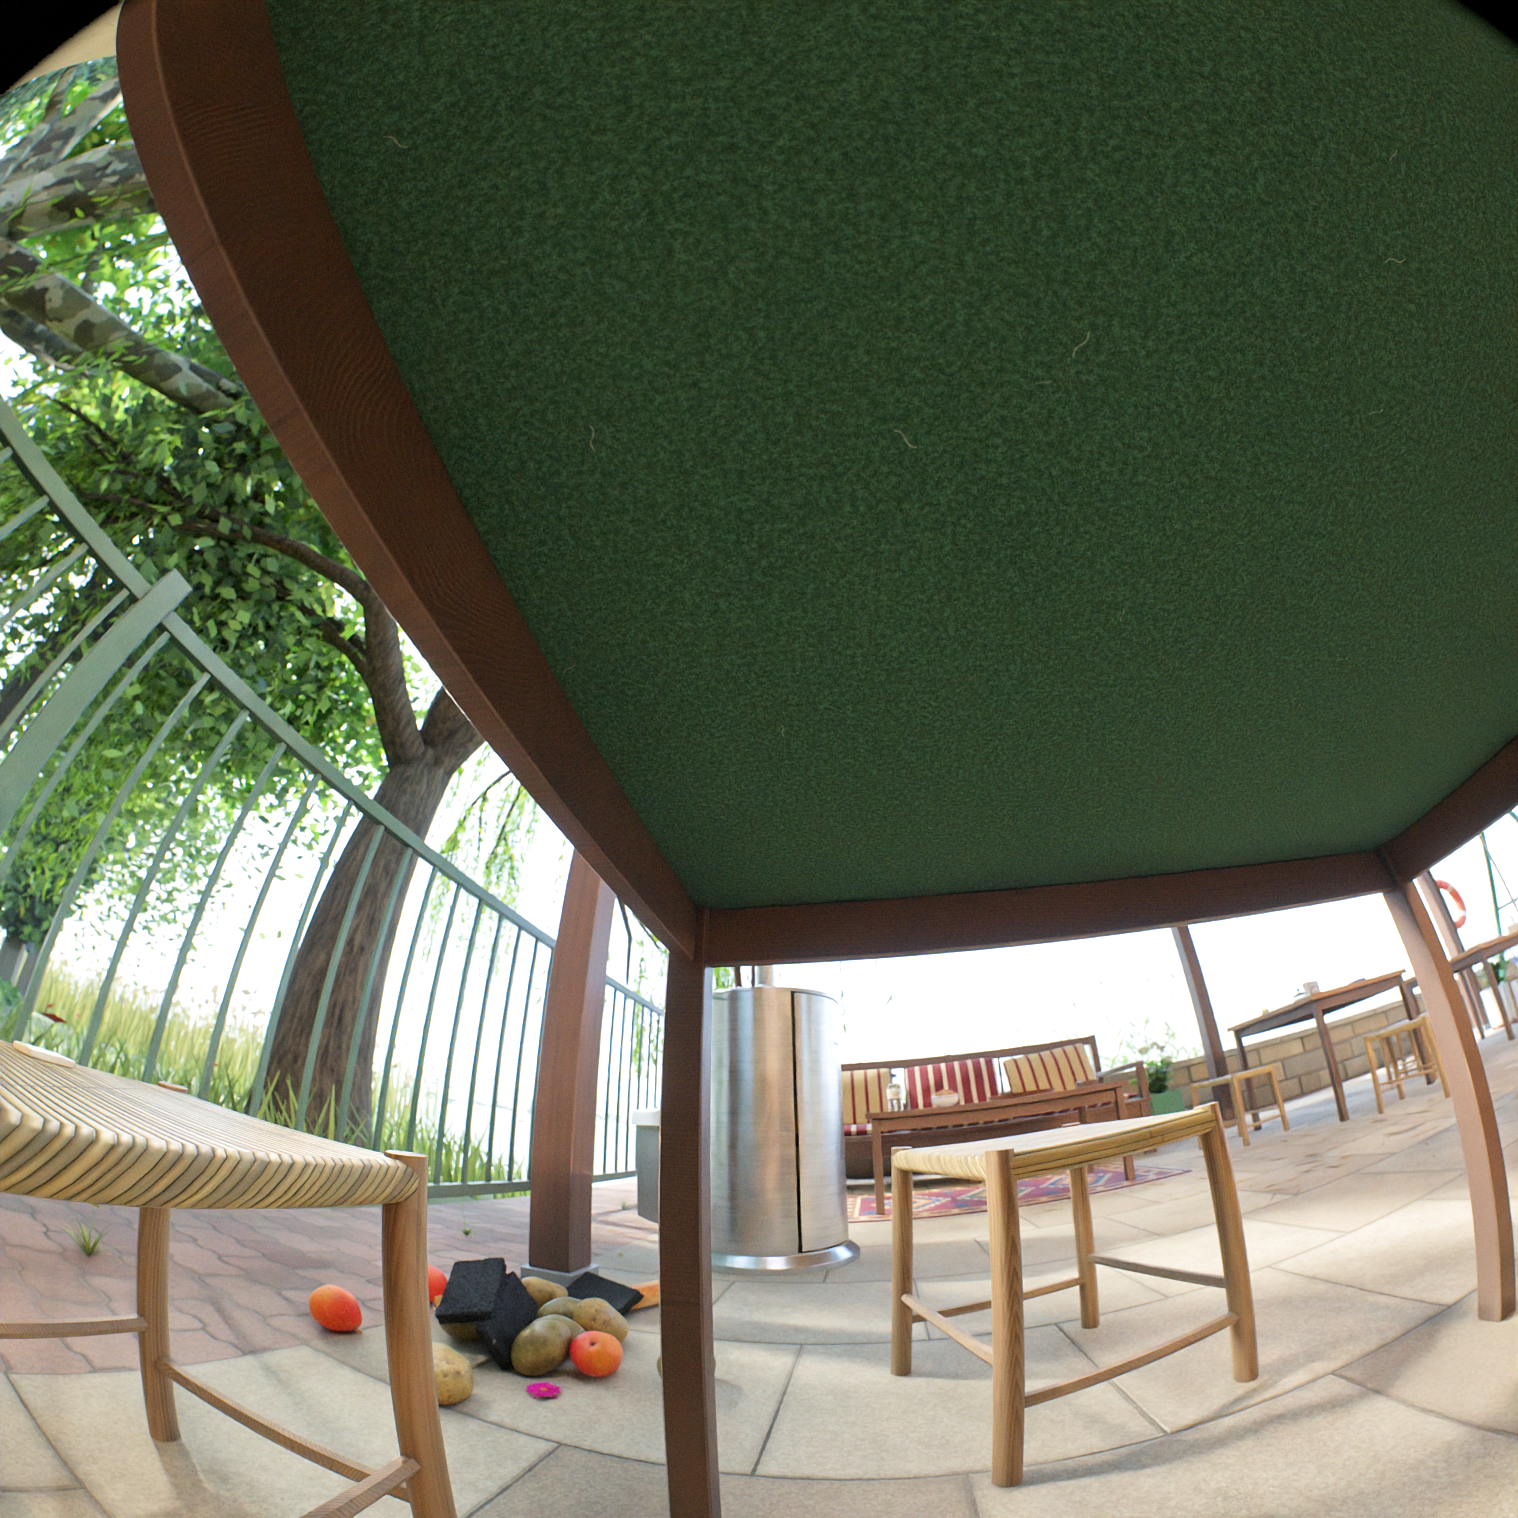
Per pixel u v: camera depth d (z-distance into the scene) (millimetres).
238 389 1992
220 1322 304
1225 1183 417
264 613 3675
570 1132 991
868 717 287
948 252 93
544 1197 916
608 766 317
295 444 88
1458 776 312
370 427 106
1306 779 330
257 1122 249
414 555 139
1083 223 77
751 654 247
